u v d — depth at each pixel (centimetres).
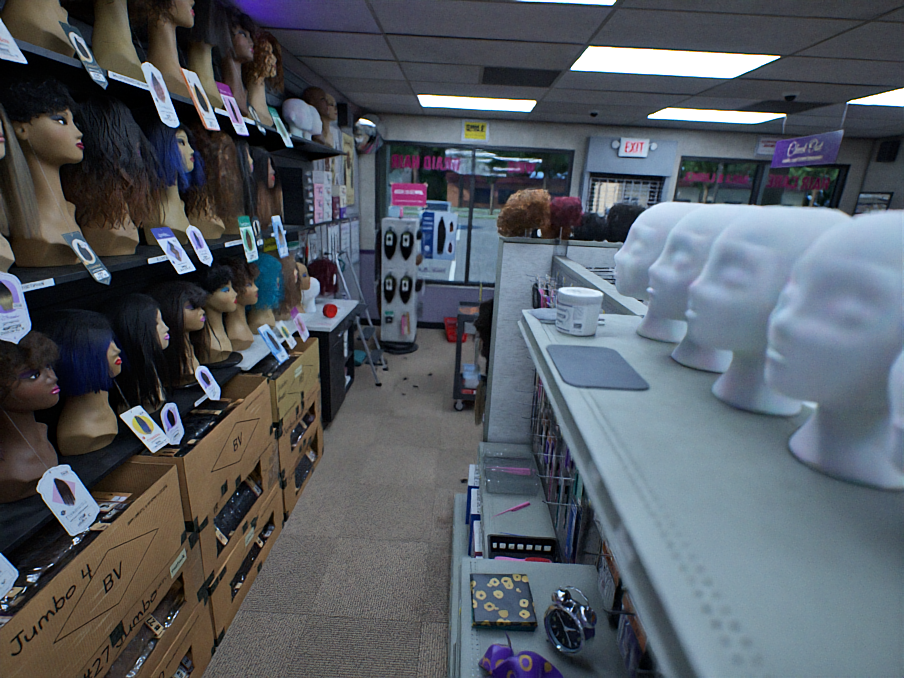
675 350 86.6
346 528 265.3
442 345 591.7
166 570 155.2
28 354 121.7
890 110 419.8
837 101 396.3
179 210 191.4
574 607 114.9
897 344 42.4
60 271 128.9
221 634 195.9
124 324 164.7
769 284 58.8
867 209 564.8
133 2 170.2
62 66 125.0
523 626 118.6
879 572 37.4
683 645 31.4
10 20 122.1
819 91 366.8
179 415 180.7
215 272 215.1
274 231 261.5
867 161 583.6
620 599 121.1
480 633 117.4
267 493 238.3
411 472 321.4
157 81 157.8
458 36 285.6
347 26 277.9
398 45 309.7
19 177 117.5
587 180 586.4
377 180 605.5
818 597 34.6
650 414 63.2
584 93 417.5
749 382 66.2
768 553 38.8
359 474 316.0
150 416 177.6
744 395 66.3
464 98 467.7
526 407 259.8
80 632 119.2
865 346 43.1
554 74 359.1
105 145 143.3
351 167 559.3
